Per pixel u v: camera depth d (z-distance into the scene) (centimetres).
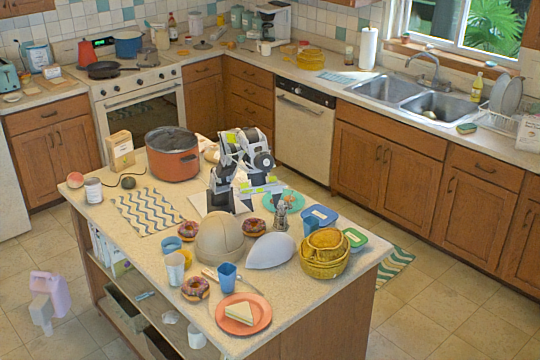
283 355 195.1
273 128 432.1
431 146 317.0
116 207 240.3
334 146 381.3
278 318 182.0
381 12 381.2
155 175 261.4
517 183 283.0
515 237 297.8
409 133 326.0
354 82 369.9
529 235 289.5
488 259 314.6
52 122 365.2
